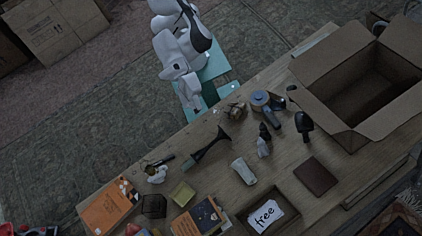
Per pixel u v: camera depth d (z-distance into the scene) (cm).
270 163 156.6
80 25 344.1
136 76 311.3
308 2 301.4
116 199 164.1
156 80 302.6
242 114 173.3
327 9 291.9
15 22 321.7
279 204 146.1
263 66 279.7
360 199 188.6
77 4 335.8
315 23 287.8
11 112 330.1
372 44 151.6
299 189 147.4
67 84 329.5
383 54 152.4
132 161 266.9
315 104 140.1
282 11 304.2
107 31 353.6
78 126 299.4
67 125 303.3
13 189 283.5
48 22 332.2
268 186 151.5
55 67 346.5
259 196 146.9
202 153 162.9
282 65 182.0
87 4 339.4
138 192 166.4
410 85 150.2
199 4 337.5
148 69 311.8
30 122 316.9
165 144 176.4
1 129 322.1
